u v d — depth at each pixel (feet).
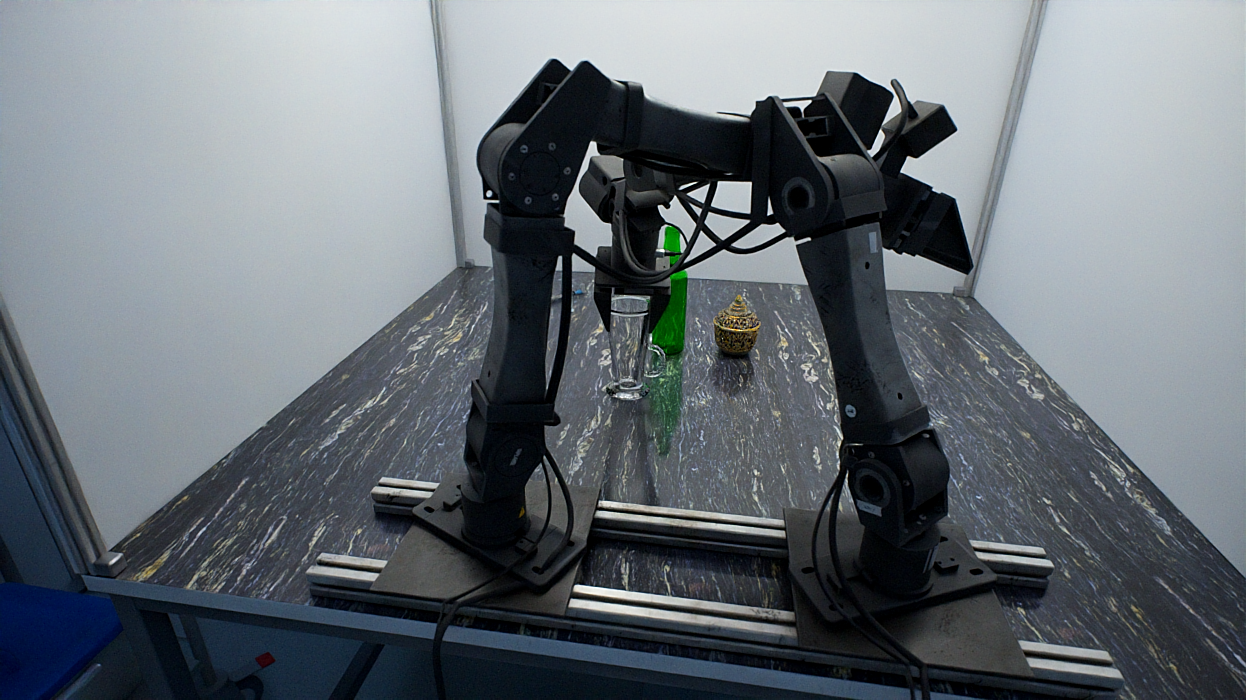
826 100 1.976
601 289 2.948
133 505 2.418
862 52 4.276
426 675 4.717
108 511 2.316
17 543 4.646
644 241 2.700
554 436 3.029
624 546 2.369
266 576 2.223
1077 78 3.560
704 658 1.939
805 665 1.920
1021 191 4.123
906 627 1.902
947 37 4.167
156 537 2.393
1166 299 2.739
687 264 2.122
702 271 5.060
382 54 3.926
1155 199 2.853
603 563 2.291
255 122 2.904
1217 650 1.980
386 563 2.121
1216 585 2.220
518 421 1.977
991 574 2.051
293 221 3.213
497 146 1.713
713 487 2.689
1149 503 2.617
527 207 1.726
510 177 1.671
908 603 1.946
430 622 2.052
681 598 2.020
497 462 1.994
